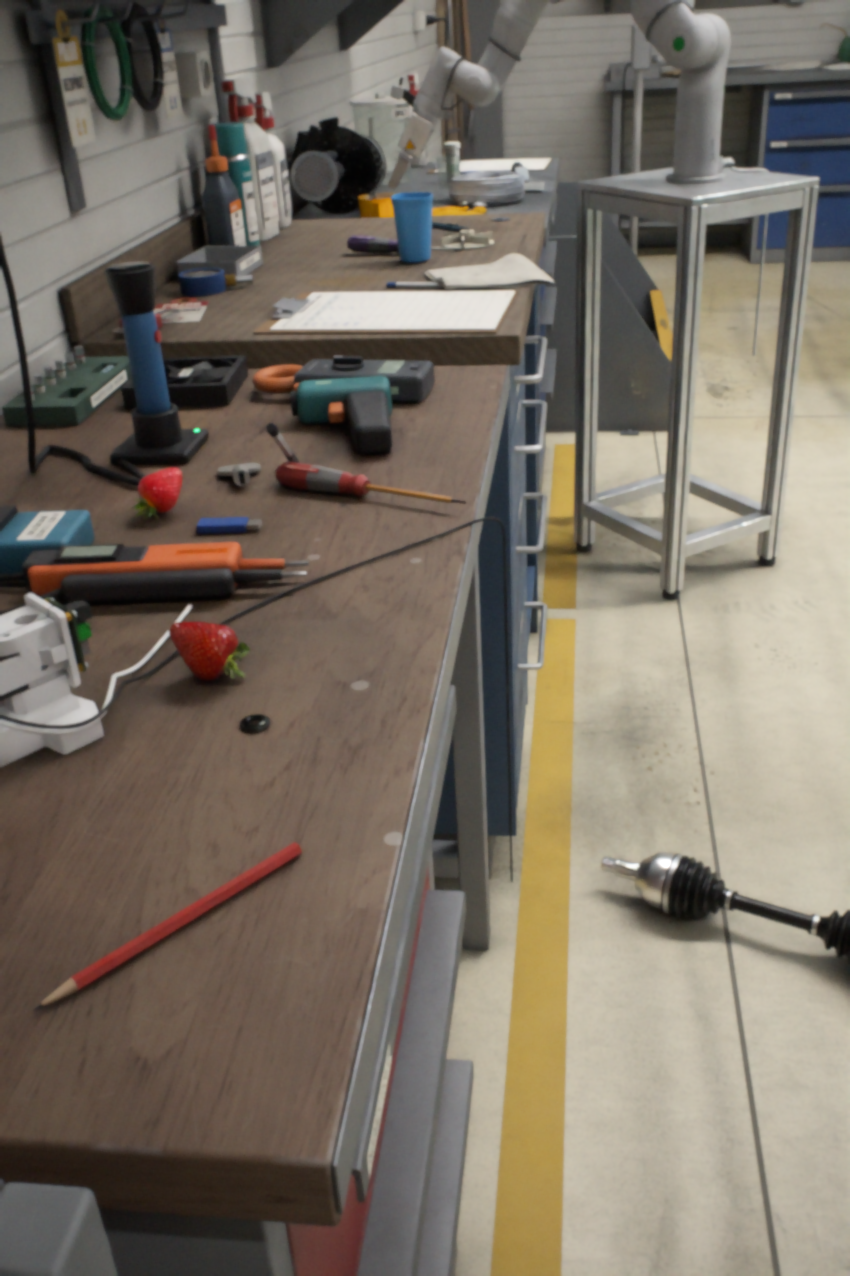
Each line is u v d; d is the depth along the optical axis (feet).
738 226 20.915
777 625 8.536
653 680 7.944
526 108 20.382
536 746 7.314
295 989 1.715
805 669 7.972
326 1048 1.615
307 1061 1.597
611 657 8.247
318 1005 1.685
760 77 18.078
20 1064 1.618
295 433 3.962
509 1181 4.641
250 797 2.139
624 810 6.701
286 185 7.250
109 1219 1.676
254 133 6.675
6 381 4.442
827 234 19.191
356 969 1.744
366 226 7.195
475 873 5.530
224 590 2.831
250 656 2.607
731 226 20.931
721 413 12.820
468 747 5.178
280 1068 1.589
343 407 3.924
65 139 4.833
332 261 6.263
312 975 1.738
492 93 8.384
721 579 9.242
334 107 10.110
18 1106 1.556
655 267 19.691
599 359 12.092
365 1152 1.804
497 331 4.776
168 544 3.184
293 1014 1.673
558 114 20.369
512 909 6.021
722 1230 4.417
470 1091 3.604
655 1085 5.013
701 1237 4.396
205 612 2.810
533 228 6.839
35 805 2.151
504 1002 5.467
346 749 2.262
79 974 1.731
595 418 9.265
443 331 4.782
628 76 18.343
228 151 6.414
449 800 5.958
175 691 2.489
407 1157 2.587
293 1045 1.623
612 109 19.933
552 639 8.518
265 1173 1.477
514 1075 5.094
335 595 2.856
